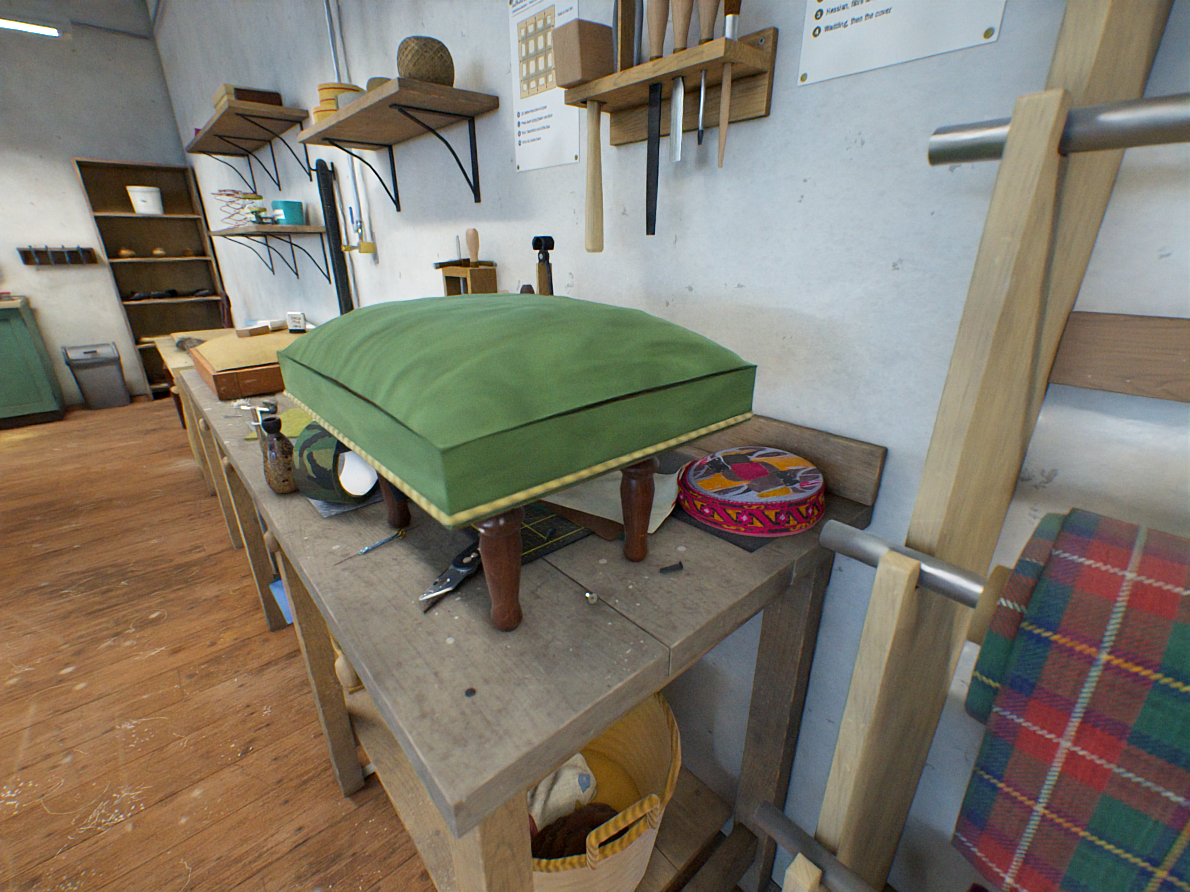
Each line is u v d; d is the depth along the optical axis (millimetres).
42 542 2304
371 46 1473
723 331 833
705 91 741
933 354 621
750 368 498
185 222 4459
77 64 3837
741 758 1050
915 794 781
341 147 1453
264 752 1344
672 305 897
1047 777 305
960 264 580
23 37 3644
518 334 394
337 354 450
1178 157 447
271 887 1062
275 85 2180
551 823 969
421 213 1496
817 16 624
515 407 340
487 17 1072
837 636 815
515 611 474
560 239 1073
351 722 1193
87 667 1618
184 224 4458
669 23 771
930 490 401
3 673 1597
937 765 744
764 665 859
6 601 1921
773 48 663
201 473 2994
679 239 853
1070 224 403
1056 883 311
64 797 1237
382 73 1464
